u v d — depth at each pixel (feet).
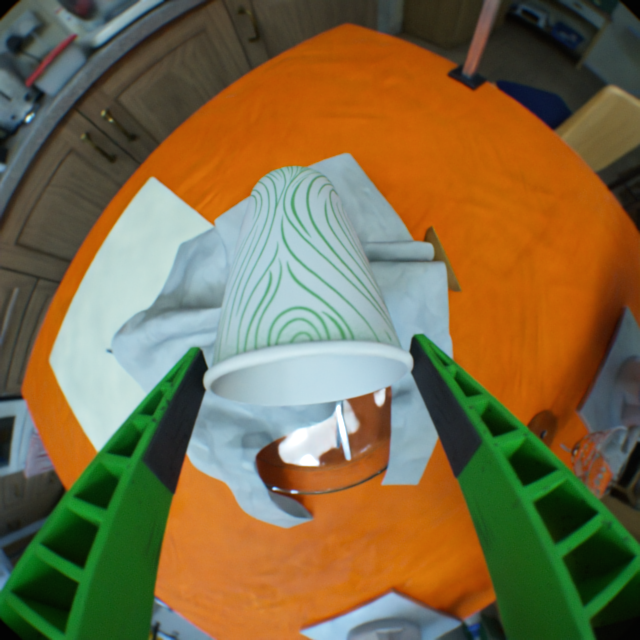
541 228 0.879
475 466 0.170
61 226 1.330
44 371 1.158
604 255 0.812
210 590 0.878
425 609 0.702
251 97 1.136
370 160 1.002
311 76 1.109
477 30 0.627
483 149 0.947
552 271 0.856
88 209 1.471
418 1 2.681
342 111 1.051
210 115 1.158
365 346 0.222
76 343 1.108
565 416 0.783
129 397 1.022
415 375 0.306
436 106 0.998
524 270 0.877
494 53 3.486
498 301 0.882
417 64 1.046
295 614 0.813
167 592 0.898
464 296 0.902
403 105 1.018
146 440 0.172
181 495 0.954
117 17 0.557
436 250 0.876
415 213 0.956
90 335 1.093
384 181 0.985
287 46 1.582
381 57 1.079
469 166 0.947
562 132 1.364
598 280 0.811
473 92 0.985
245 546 0.894
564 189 0.873
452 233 0.930
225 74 1.505
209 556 0.905
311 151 1.040
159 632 1.948
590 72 3.045
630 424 0.566
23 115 0.623
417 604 0.717
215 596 0.870
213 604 0.863
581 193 0.855
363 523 0.854
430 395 0.262
